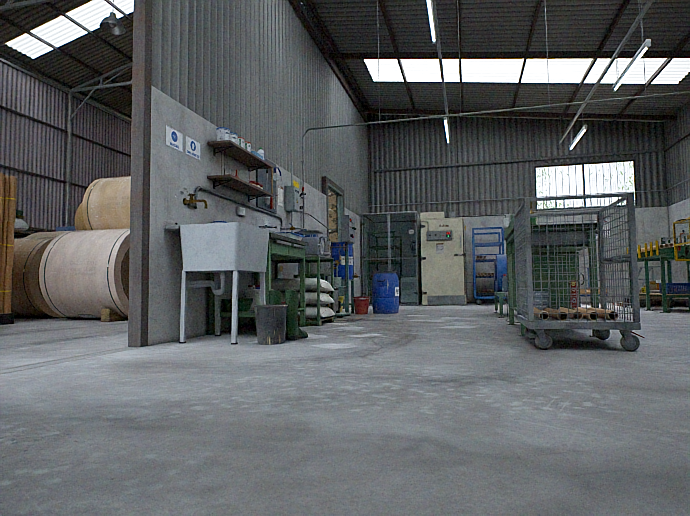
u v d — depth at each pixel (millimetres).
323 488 935
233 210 4613
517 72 8500
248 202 4935
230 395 1757
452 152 11000
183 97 3985
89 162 13547
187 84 4075
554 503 859
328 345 3229
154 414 1503
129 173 15116
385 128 11413
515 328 4320
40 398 1746
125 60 12434
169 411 1538
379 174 11410
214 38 4500
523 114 10052
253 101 5298
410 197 11194
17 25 10258
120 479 991
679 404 1548
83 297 5903
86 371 2313
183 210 3797
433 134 11137
